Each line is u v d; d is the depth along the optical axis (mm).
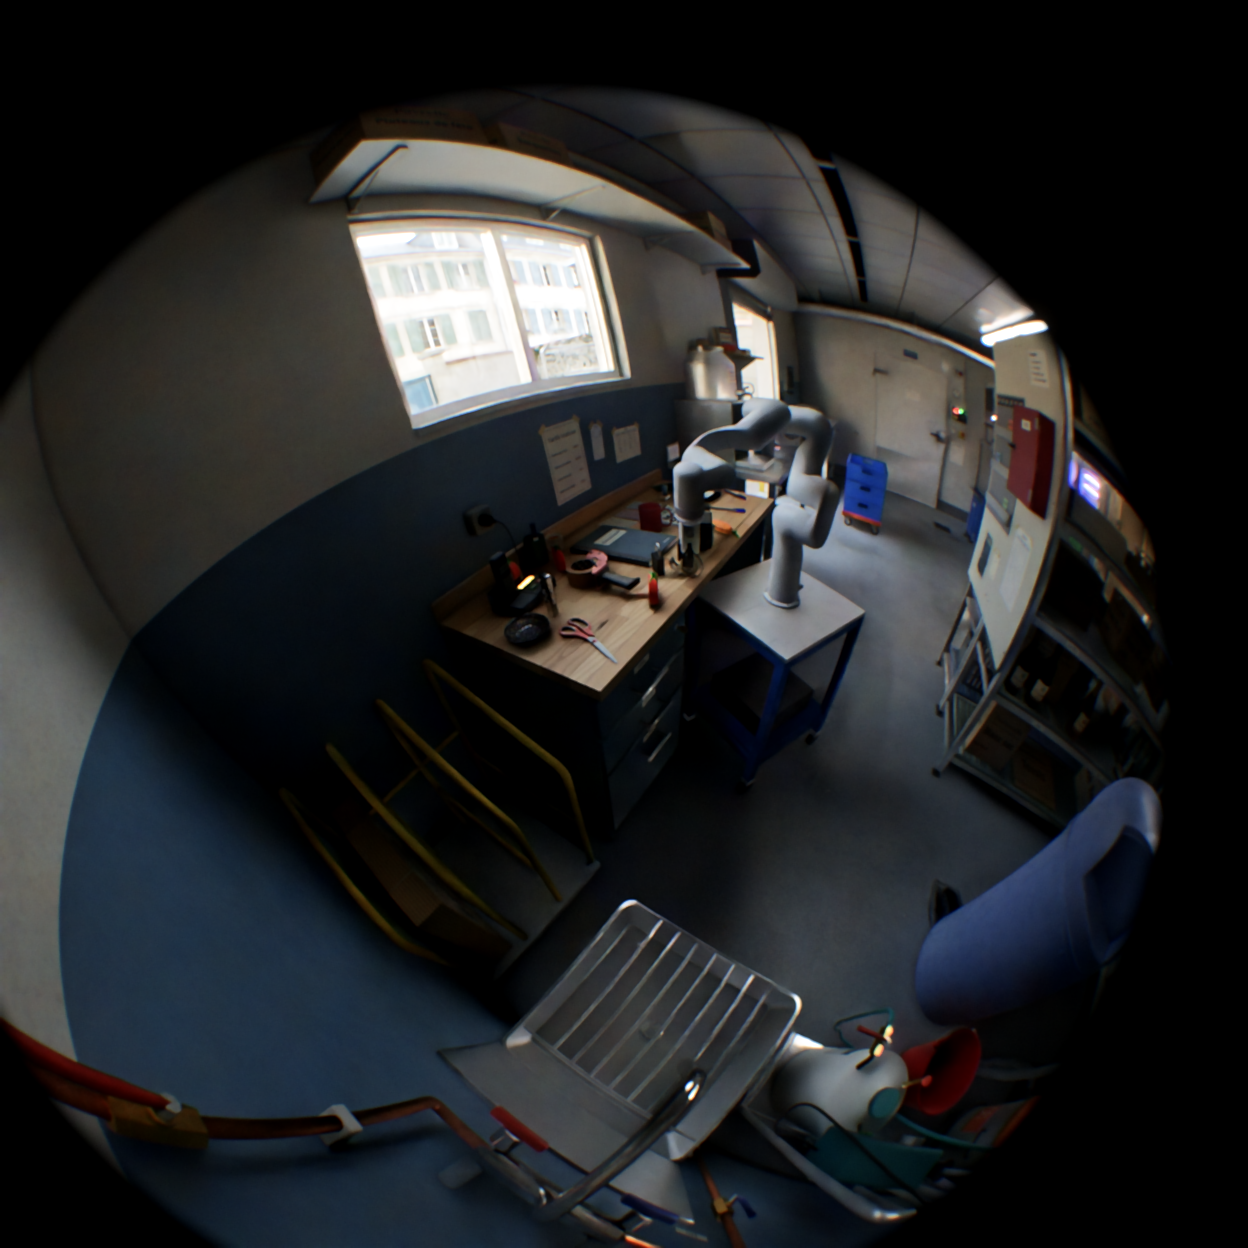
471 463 996
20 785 91
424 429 820
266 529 674
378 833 923
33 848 83
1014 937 323
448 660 1249
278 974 317
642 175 477
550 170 289
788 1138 509
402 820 1265
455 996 790
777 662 947
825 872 1106
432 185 291
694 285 1223
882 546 2438
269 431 566
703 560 1103
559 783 1368
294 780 967
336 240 332
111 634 408
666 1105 174
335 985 409
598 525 1415
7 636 99
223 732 761
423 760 1255
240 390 459
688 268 1120
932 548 2333
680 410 1487
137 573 470
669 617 945
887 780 1242
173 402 354
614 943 946
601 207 547
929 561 2198
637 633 921
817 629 957
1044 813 649
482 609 1142
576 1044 771
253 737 832
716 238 792
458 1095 352
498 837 1158
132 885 191
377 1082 270
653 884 1264
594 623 980
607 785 1112
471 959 1163
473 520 1049
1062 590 411
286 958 363
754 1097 616
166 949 181
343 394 641
